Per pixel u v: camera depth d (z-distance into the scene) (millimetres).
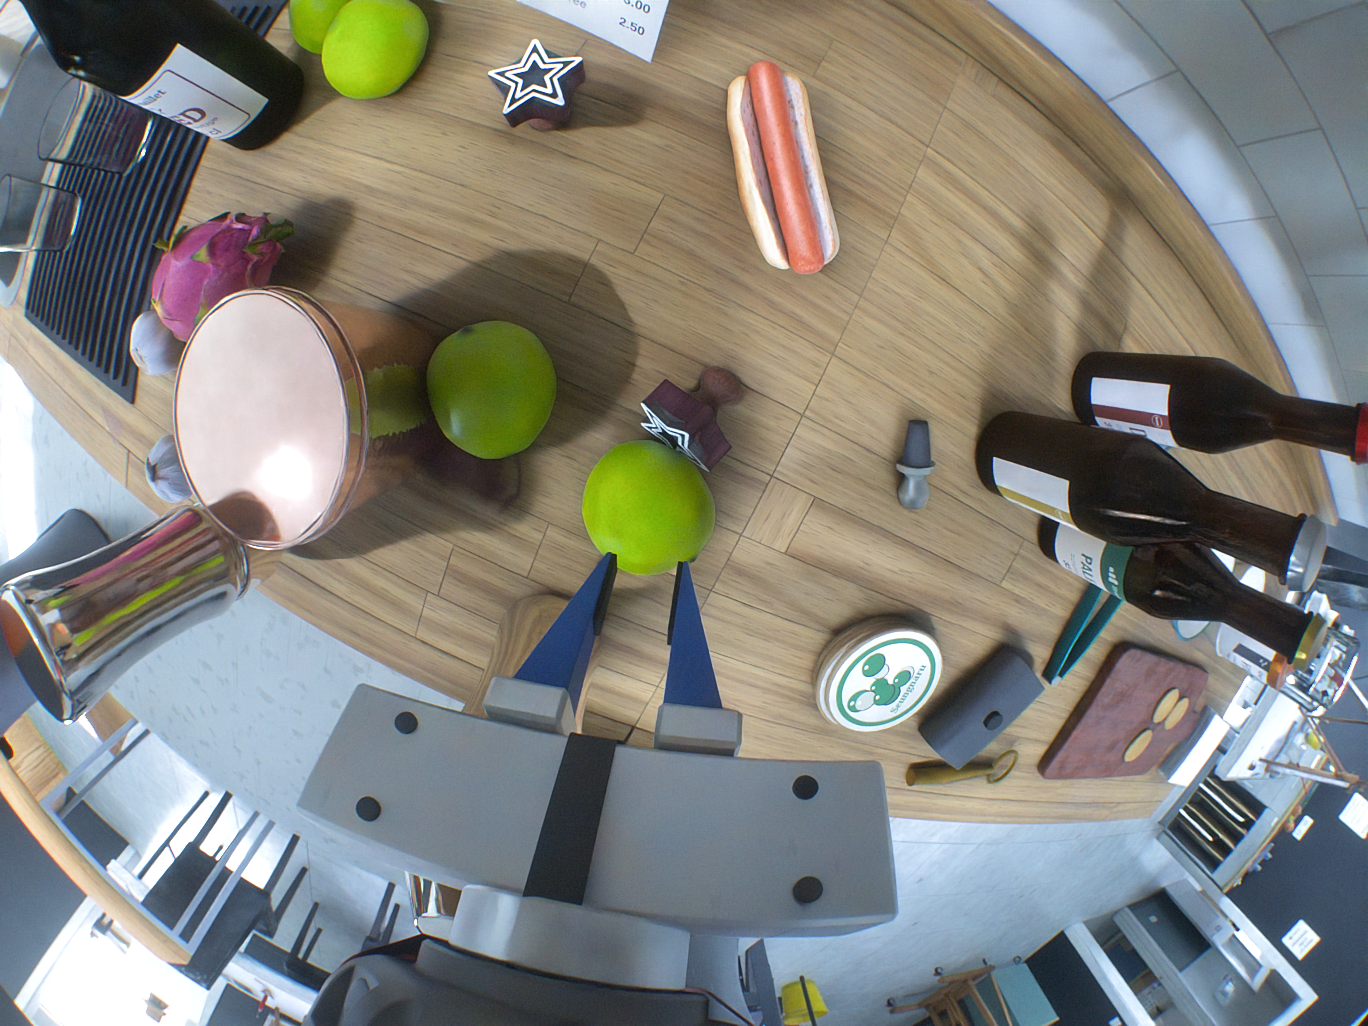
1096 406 284
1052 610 351
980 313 293
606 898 76
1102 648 371
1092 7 154
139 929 358
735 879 81
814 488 307
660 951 68
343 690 418
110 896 333
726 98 252
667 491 237
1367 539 317
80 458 326
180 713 409
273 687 411
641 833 89
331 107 224
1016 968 2233
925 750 368
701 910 75
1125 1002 1384
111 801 1367
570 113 246
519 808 90
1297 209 151
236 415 153
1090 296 297
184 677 399
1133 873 2358
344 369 158
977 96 259
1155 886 2690
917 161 269
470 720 107
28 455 939
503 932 62
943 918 1927
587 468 292
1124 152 240
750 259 275
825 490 308
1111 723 381
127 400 239
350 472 167
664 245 269
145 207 205
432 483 285
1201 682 401
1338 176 99
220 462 156
